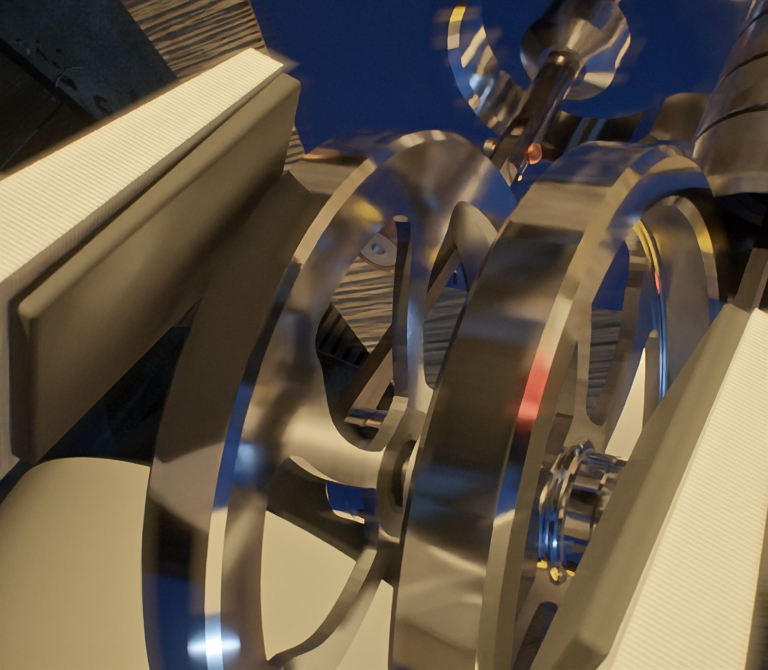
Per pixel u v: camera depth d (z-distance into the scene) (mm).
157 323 87
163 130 80
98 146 77
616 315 244
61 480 433
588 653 63
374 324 283
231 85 86
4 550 417
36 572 398
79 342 76
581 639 62
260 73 88
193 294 91
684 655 61
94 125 1581
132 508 406
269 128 88
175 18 235
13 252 69
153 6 236
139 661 368
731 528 68
